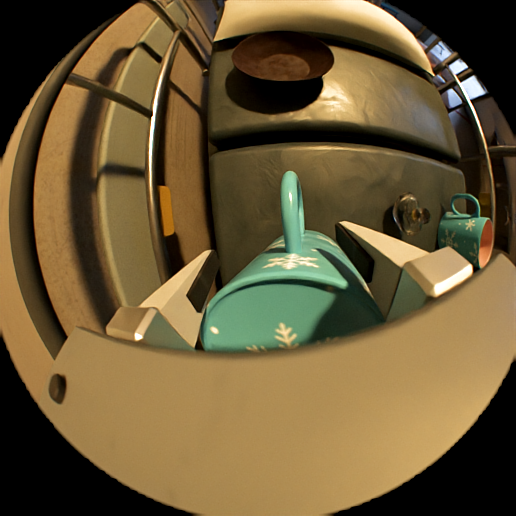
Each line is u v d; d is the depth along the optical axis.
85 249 0.154
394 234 0.244
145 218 0.270
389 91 0.172
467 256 0.144
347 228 0.062
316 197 0.250
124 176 0.207
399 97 0.171
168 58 0.138
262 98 0.218
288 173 0.078
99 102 0.110
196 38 0.281
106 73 0.082
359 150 0.222
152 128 0.176
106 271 0.193
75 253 0.135
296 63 0.186
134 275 0.236
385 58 0.136
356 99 0.195
